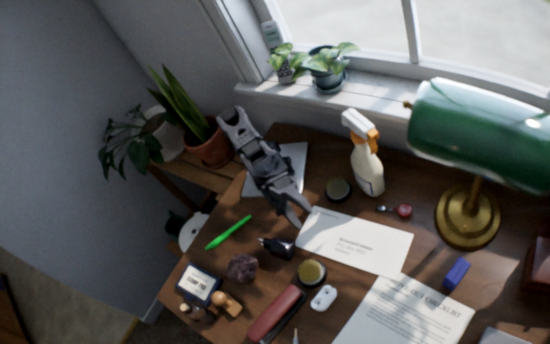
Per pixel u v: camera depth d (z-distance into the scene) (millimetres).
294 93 780
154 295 1552
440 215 617
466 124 354
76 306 1829
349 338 562
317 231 721
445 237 591
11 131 819
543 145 288
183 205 1574
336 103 711
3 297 1903
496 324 454
